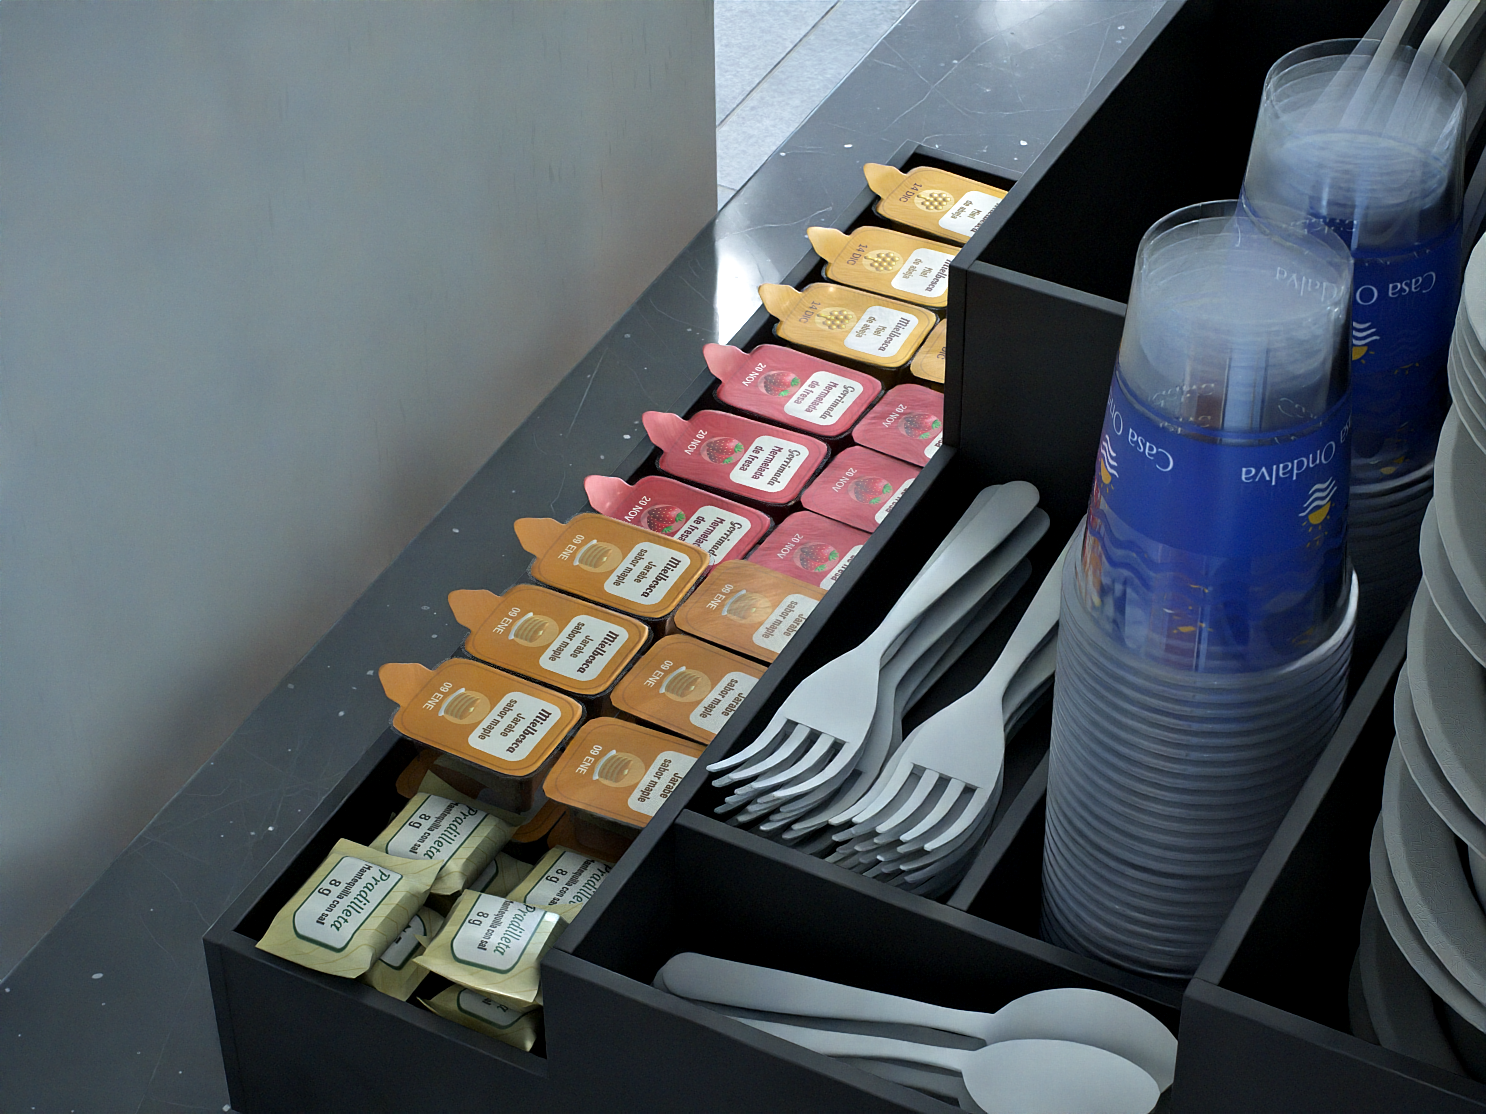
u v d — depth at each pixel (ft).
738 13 10.505
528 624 3.238
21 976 3.286
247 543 3.824
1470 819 2.323
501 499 3.836
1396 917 2.475
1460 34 2.903
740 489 3.463
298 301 3.767
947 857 2.917
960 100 4.457
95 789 3.699
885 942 2.846
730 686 3.169
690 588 3.312
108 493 3.550
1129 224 3.548
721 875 2.898
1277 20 3.579
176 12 3.373
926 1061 2.703
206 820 3.448
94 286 3.408
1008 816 2.887
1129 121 3.439
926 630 3.102
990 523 3.200
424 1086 2.960
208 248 3.561
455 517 3.812
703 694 3.161
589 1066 2.819
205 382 3.640
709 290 4.138
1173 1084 2.472
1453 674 2.382
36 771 3.558
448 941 2.887
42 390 3.379
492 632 3.230
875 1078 2.666
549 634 3.227
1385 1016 2.555
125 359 3.501
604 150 4.381
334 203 3.794
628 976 2.904
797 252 4.198
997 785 2.952
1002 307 3.137
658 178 4.545
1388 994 2.569
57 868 3.656
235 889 3.373
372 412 4.035
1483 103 2.924
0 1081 3.185
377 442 4.070
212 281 3.588
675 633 3.325
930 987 2.853
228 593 3.824
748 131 9.999
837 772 2.941
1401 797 2.502
